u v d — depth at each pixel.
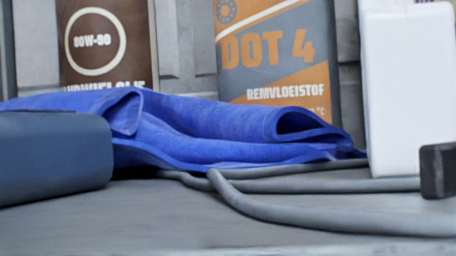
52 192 0.307
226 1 0.604
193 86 0.740
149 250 0.159
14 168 0.279
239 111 0.457
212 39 0.730
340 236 0.159
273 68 0.593
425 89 0.280
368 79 0.283
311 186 0.259
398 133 0.281
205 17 0.732
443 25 0.280
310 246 0.152
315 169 0.384
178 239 0.170
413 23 0.281
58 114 0.321
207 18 0.731
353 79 0.708
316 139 0.456
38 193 0.297
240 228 0.183
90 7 0.619
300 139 0.462
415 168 0.281
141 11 0.630
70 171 0.316
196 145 0.446
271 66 0.594
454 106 0.279
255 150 0.436
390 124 0.282
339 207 0.215
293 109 0.437
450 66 0.279
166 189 0.329
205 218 0.209
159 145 0.454
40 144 0.296
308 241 0.155
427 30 0.280
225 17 0.605
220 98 0.612
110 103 0.456
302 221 0.174
